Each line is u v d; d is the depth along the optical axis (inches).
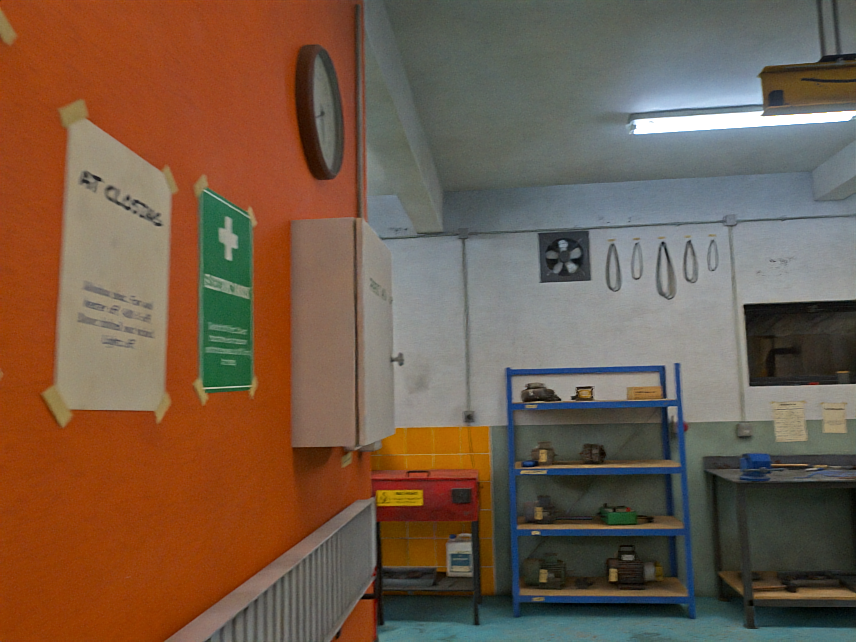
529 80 134.82
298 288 54.75
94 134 28.63
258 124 48.62
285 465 51.87
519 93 140.60
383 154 138.20
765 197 197.49
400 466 200.88
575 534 175.73
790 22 115.56
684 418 191.20
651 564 179.36
